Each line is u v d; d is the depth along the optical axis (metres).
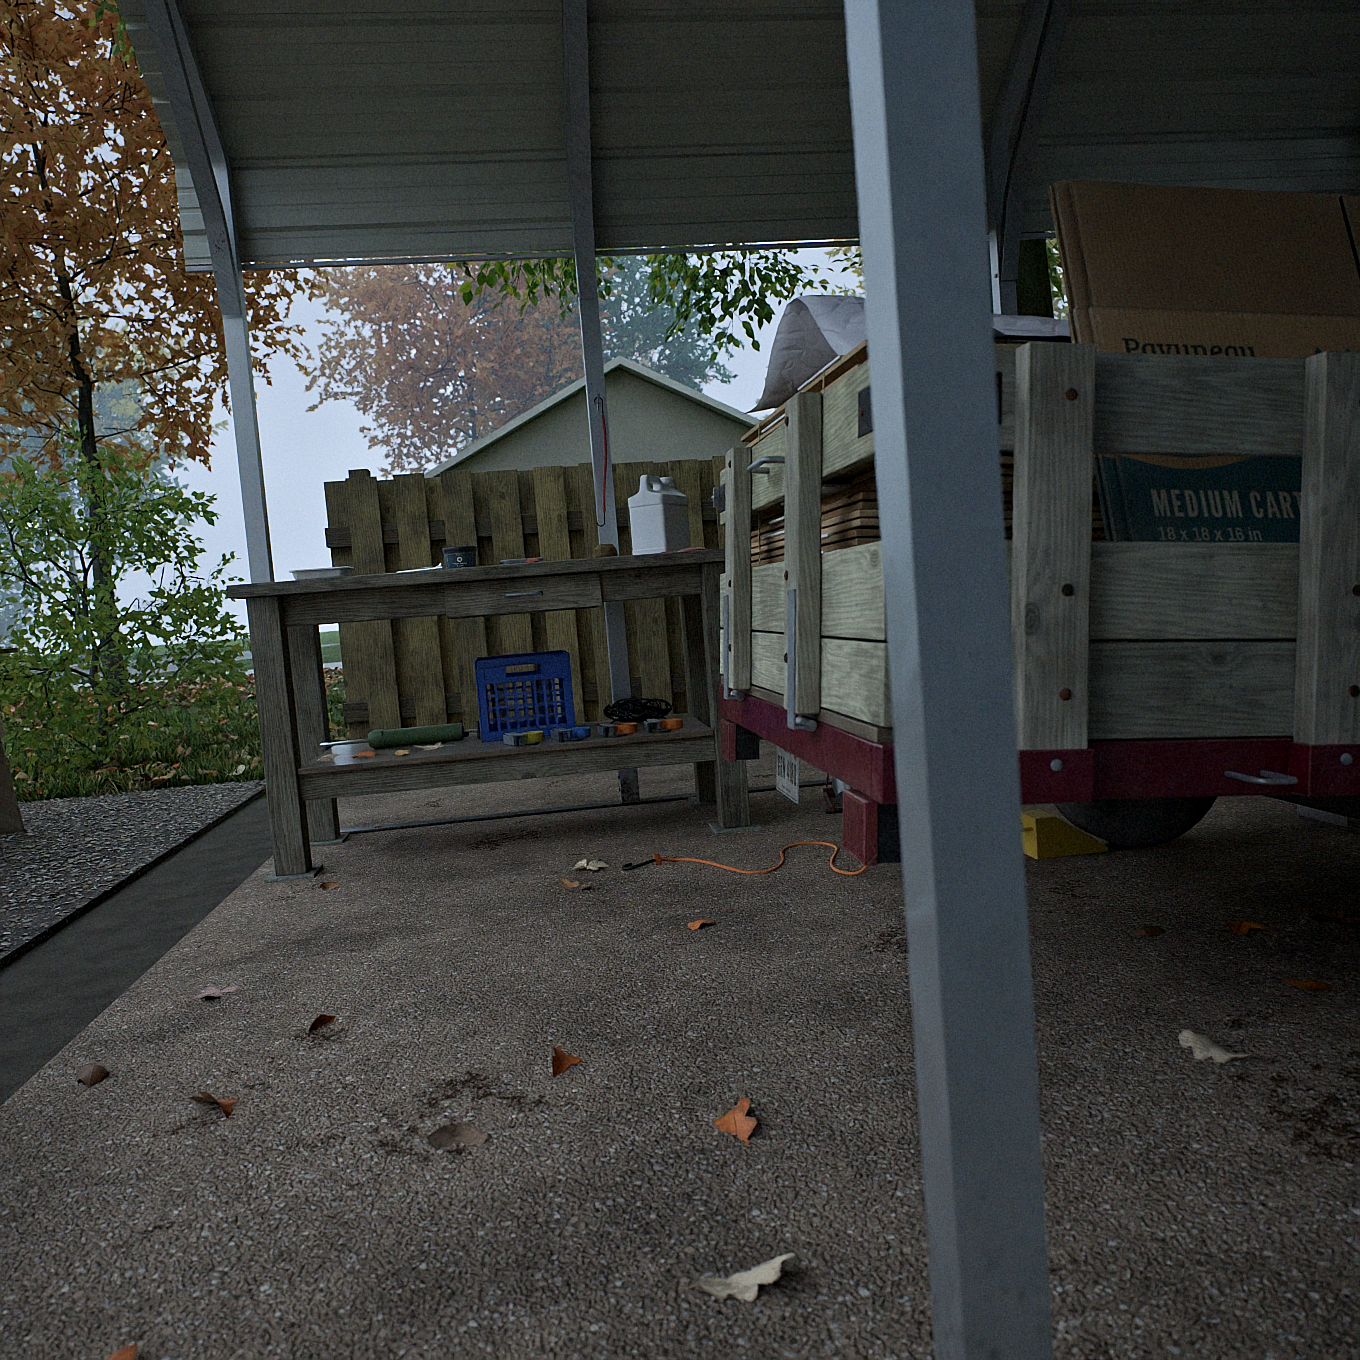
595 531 5.119
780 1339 1.057
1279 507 1.561
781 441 1.910
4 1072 1.974
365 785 3.237
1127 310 1.629
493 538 5.060
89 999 2.346
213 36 3.357
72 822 4.605
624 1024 1.883
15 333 13.705
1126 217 1.680
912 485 0.714
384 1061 1.807
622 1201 1.325
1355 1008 1.710
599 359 3.830
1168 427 1.394
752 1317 1.093
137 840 4.060
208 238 3.553
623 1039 1.819
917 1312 1.081
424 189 3.782
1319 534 1.389
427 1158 1.469
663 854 3.129
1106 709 1.406
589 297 3.795
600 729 3.404
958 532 0.719
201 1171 1.483
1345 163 4.219
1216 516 1.542
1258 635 1.427
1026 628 1.344
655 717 3.733
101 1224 1.368
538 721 3.503
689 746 3.357
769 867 2.883
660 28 3.526
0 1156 1.576
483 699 3.470
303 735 3.647
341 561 5.032
